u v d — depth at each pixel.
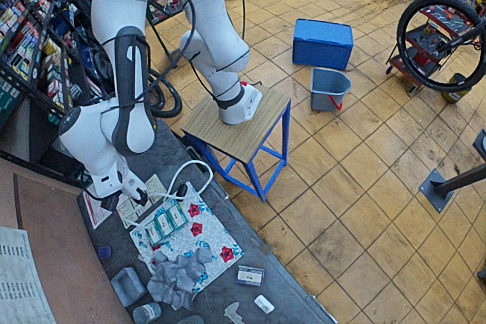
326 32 1.672
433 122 1.776
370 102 1.825
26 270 0.324
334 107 1.742
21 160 0.450
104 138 0.355
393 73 1.933
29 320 0.247
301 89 1.864
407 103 1.829
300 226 1.548
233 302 0.638
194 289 0.644
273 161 1.680
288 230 1.542
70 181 0.731
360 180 1.631
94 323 0.457
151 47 2.133
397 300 1.387
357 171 1.650
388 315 1.361
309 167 1.663
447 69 1.994
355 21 2.181
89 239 0.690
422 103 1.834
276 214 1.574
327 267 1.469
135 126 0.328
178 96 1.823
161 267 0.596
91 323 0.446
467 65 2.047
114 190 0.389
